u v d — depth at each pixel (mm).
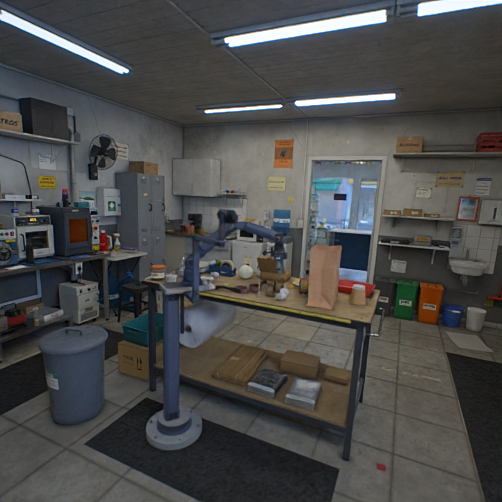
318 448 2103
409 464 2008
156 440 2042
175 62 2995
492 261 4201
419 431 2300
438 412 2518
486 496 1809
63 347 2089
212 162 5380
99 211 4380
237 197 5573
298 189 5114
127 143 4721
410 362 3282
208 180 5411
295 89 3604
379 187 4626
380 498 1771
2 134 3213
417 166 4391
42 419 2259
